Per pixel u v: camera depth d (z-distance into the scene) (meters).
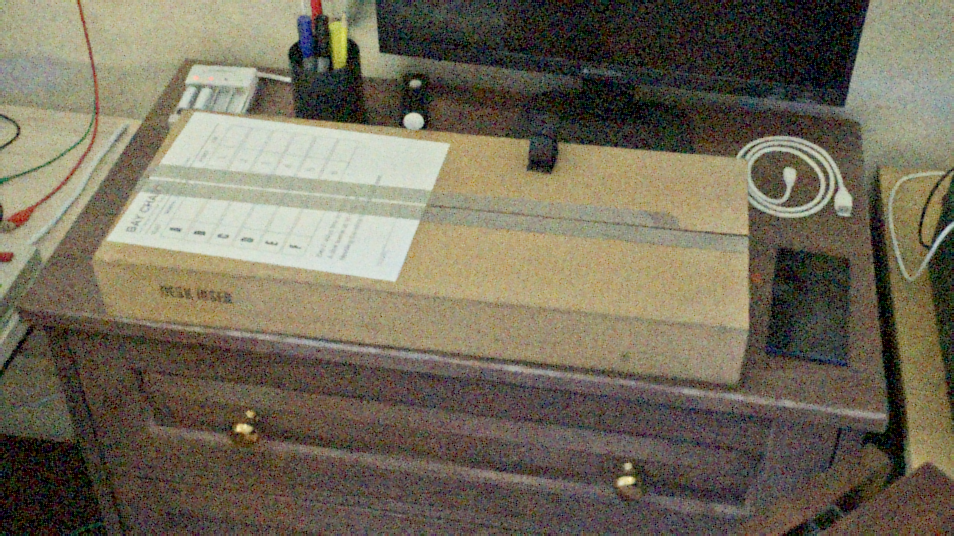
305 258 1.142
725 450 1.188
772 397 1.106
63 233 1.381
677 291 1.105
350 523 1.361
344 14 1.306
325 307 1.136
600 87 1.384
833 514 0.886
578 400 1.170
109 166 1.476
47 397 2.045
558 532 1.308
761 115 1.442
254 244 1.158
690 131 1.397
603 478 1.243
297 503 1.355
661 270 1.127
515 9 1.283
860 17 1.201
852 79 1.425
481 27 1.306
